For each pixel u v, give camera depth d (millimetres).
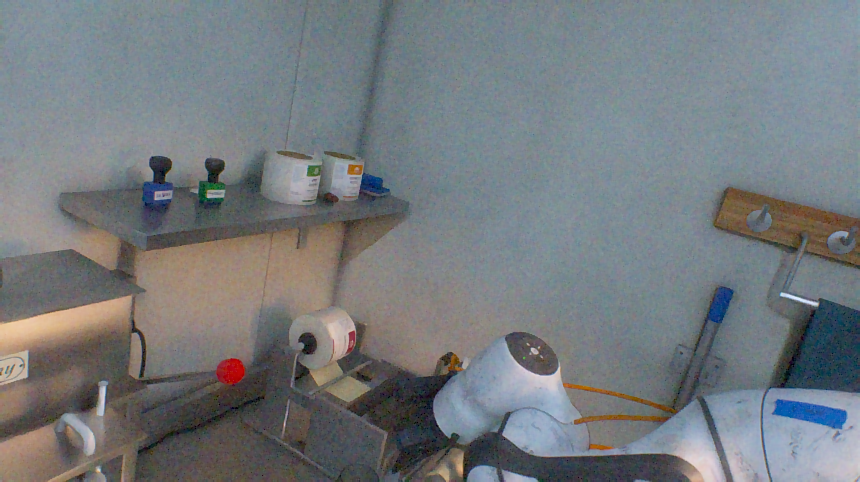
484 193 1364
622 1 1155
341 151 1463
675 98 1129
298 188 1121
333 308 1298
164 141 1014
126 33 895
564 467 561
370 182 1396
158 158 894
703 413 535
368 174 1409
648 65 1146
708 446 510
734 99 1078
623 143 1189
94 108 890
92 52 861
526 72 1274
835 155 1011
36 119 824
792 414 485
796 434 474
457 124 1376
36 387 664
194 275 1173
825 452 457
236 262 1266
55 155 862
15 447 634
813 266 1049
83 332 693
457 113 1373
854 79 984
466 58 1343
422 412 1316
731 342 1135
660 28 1126
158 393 1192
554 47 1236
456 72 1360
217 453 1152
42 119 831
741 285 1113
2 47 760
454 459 1193
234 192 1120
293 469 1155
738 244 1106
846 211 1014
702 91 1104
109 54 883
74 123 871
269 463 1156
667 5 1115
